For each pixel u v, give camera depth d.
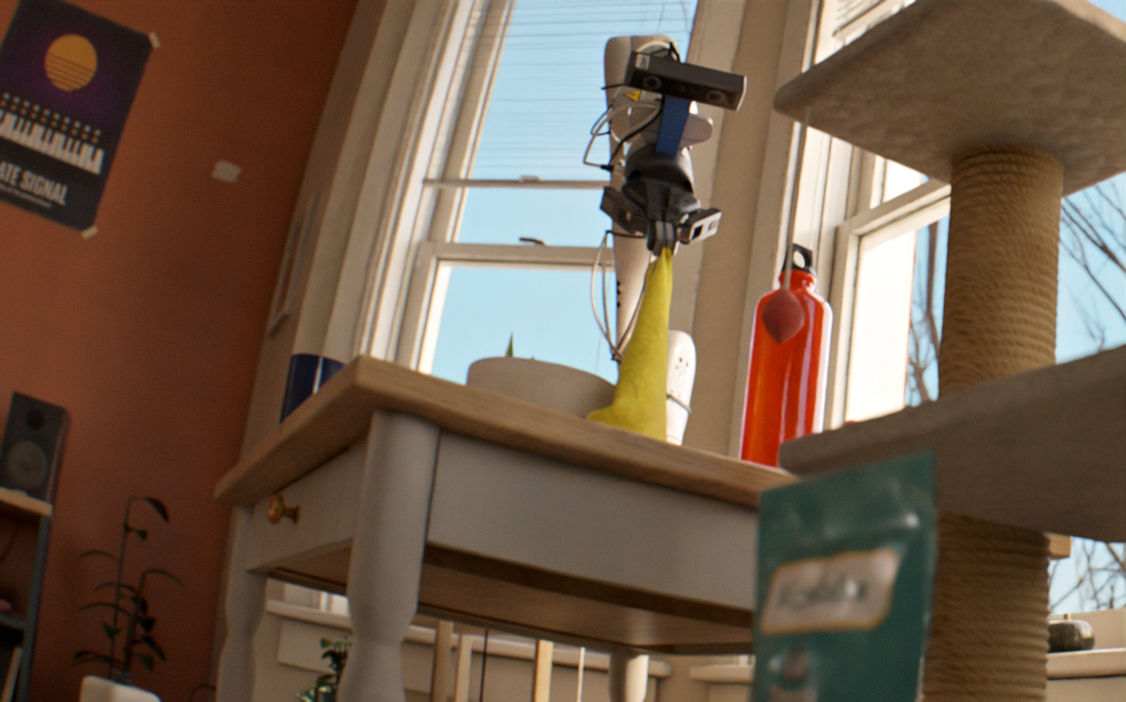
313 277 2.477
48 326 2.451
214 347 2.801
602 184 2.590
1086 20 0.869
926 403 0.666
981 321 0.959
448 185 2.600
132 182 2.727
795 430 1.150
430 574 1.077
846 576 0.520
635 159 1.278
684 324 2.419
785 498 0.585
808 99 0.965
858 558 0.523
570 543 0.921
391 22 2.765
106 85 2.718
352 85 2.829
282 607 2.111
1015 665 0.852
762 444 1.138
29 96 2.532
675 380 1.712
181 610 2.518
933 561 0.497
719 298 2.464
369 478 0.814
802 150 0.951
